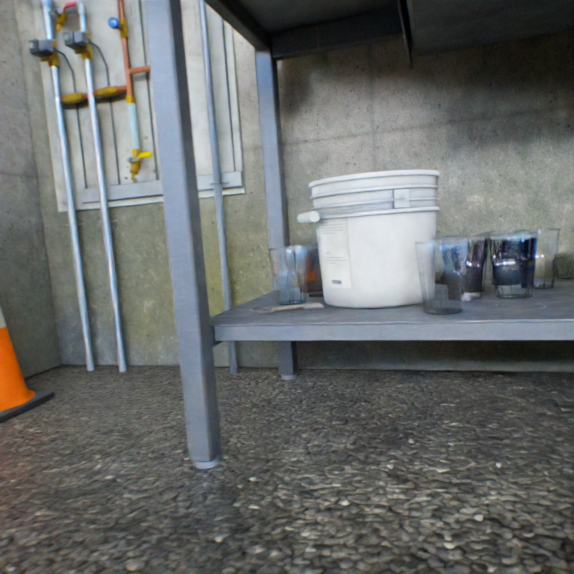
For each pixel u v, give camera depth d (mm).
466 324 729
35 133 1567
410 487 736
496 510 662
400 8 802
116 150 1467
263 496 741
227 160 1371
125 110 1446
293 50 1199
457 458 814
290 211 1348
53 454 949
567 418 938
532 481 727
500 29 959
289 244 1301
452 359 1271
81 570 603
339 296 916
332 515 679
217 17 1324
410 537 619
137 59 1412
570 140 1126
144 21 1390
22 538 679
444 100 1194
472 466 784
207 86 1314
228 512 705
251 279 1410
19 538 680
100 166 1451
